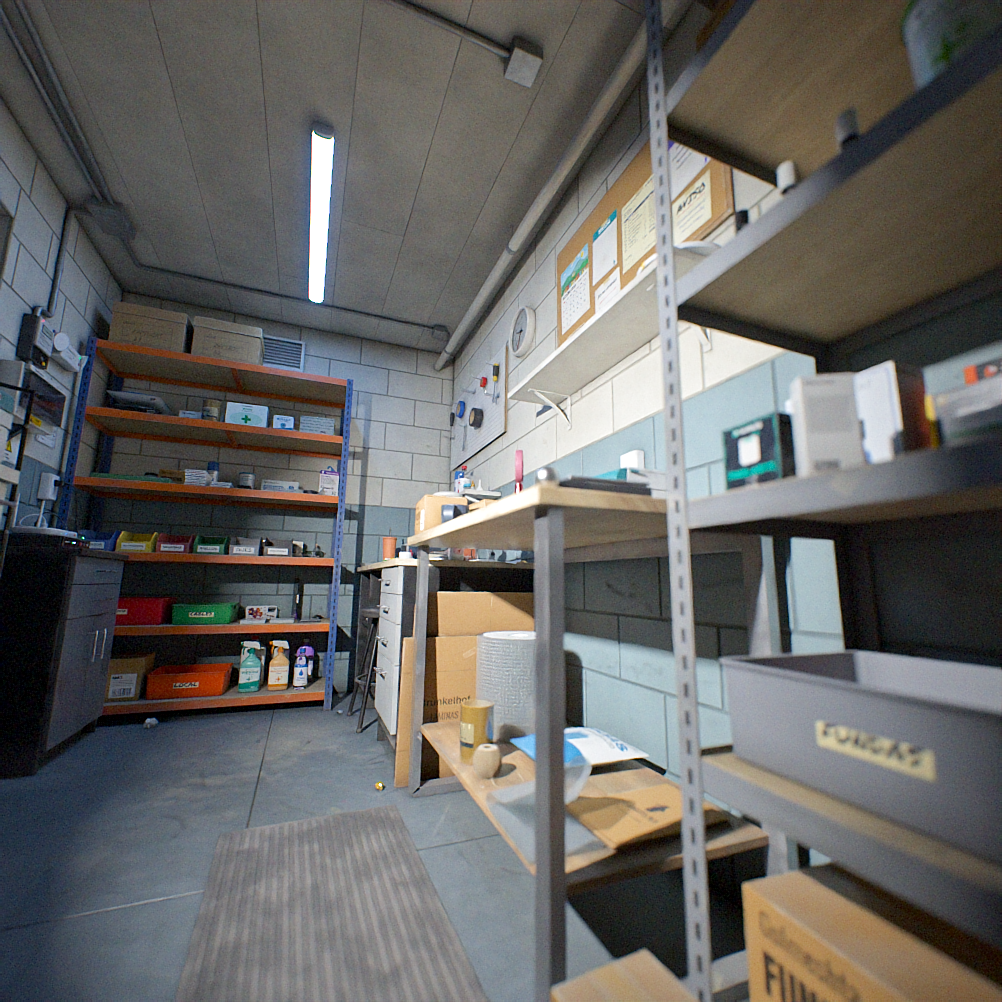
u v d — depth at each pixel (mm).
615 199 1692
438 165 1979
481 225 2307
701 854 635
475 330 3184
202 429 2701
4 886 1074
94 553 1929
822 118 860
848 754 516
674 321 763
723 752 675
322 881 1102
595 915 1009
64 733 1832
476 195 2129
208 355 2663
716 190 1247
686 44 1423
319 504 3021
